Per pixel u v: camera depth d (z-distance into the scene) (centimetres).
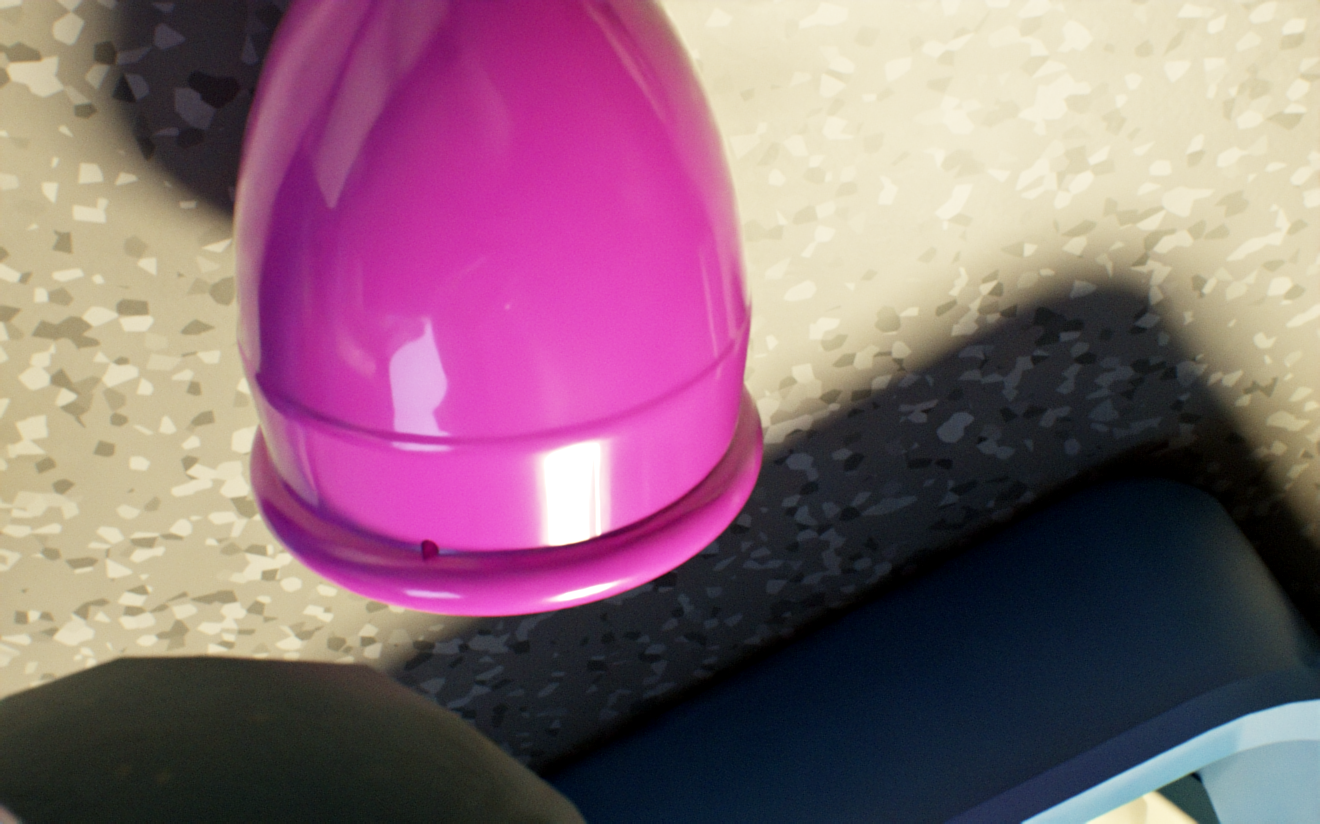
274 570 22.1
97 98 17.1
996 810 21.2
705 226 15.3
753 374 21.4
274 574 22.2
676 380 15.4
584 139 14.4
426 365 14.7
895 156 19.5
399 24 14.2
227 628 22.7
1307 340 22.9
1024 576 23.2
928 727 22.8
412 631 23.4
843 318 21.0
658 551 15.9
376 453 15.1
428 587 15.6
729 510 16.5
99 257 18.4
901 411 22.3
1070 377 22.5
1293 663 21.2
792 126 18.9
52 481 20.4
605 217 14.6
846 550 24.0
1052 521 23.5
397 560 15.7
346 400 15.0
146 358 19.4
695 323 15.4
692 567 23.6
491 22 14.2
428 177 14.2
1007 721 22.2
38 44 16.6
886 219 20.1
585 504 15.5
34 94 16.9
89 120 17.3
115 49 16.8
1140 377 22.7
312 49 14.6
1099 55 19.1
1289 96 20.0
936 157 19.6
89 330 19.0
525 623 23.8
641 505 15.8
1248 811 30.2
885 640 23.8
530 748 25.7
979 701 22.6
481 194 14.2
